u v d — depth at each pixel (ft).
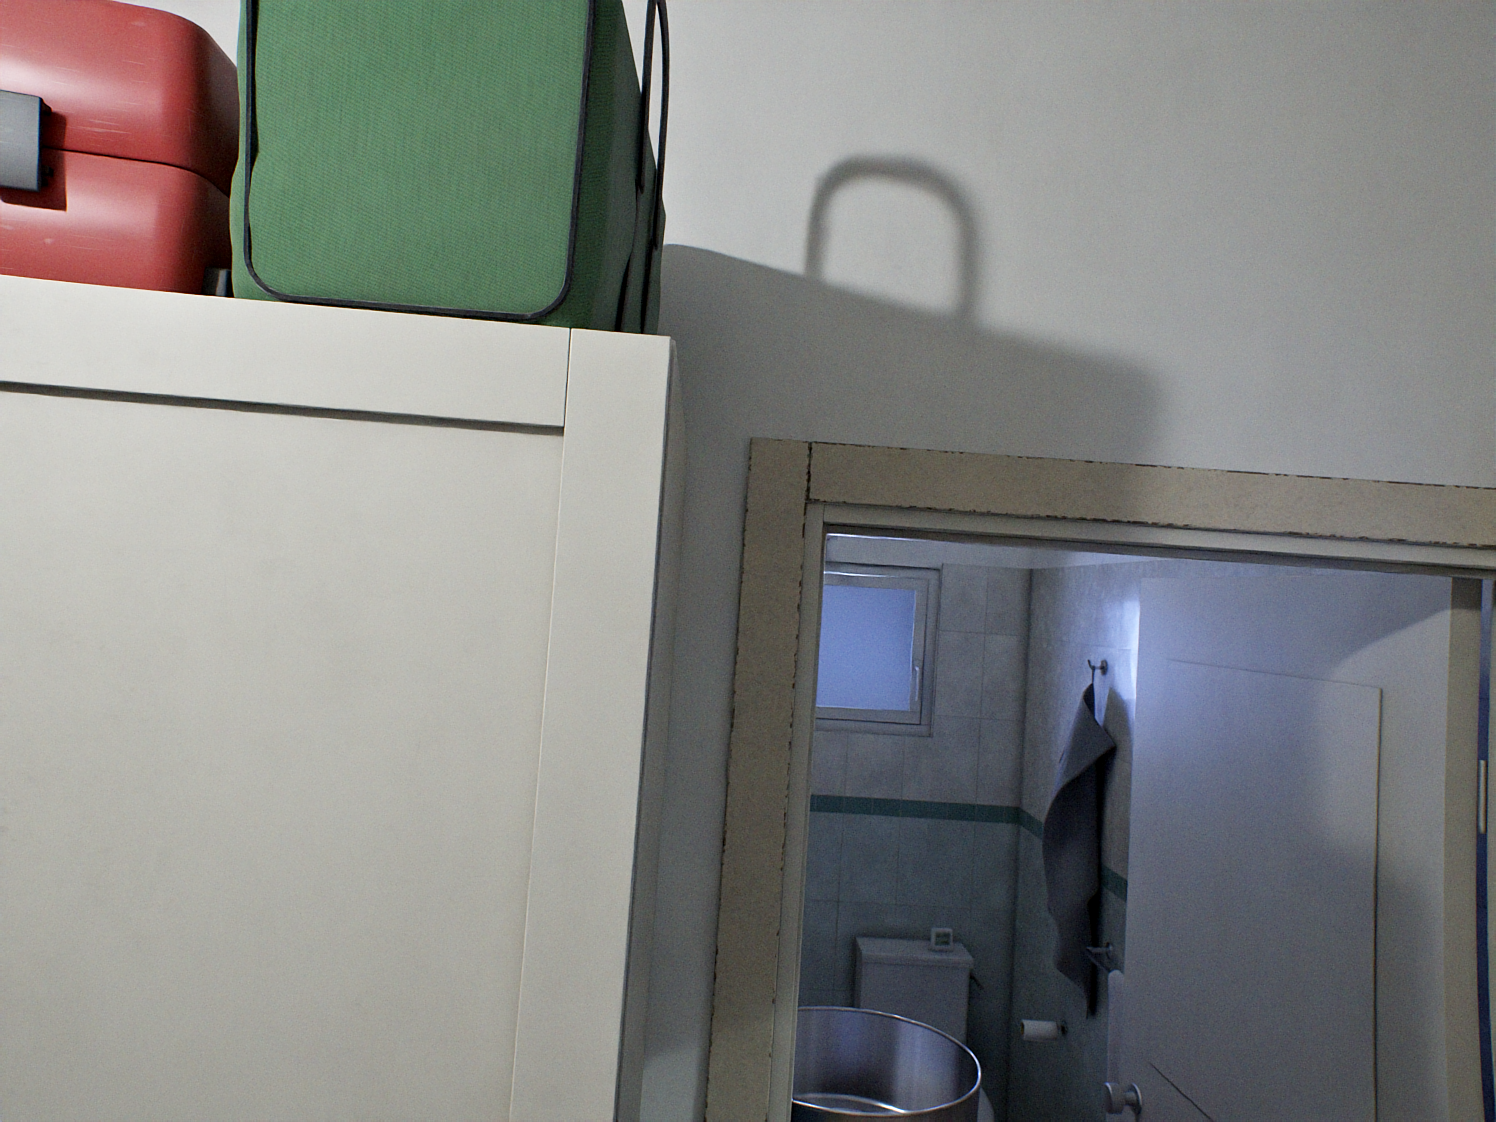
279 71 2.473
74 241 2.620
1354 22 4.456
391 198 2.468
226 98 2.824
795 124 4.306
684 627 4.209
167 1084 2.242
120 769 2.256
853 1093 8.029
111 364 2.259
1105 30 4.395
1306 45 4.442
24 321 2.252
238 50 2.503
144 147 2.629
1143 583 7.569
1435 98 4.465
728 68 4.298
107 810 2.252
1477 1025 4.769
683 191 4.270
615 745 2.292
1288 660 5.909
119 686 2.262
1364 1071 5.179
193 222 2.678
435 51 2.489
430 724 2.296
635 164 3.034
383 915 2.277
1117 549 4.492
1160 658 7.265
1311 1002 5.550
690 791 4.188
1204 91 4.411
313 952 2.266
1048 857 10.565
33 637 2.256
